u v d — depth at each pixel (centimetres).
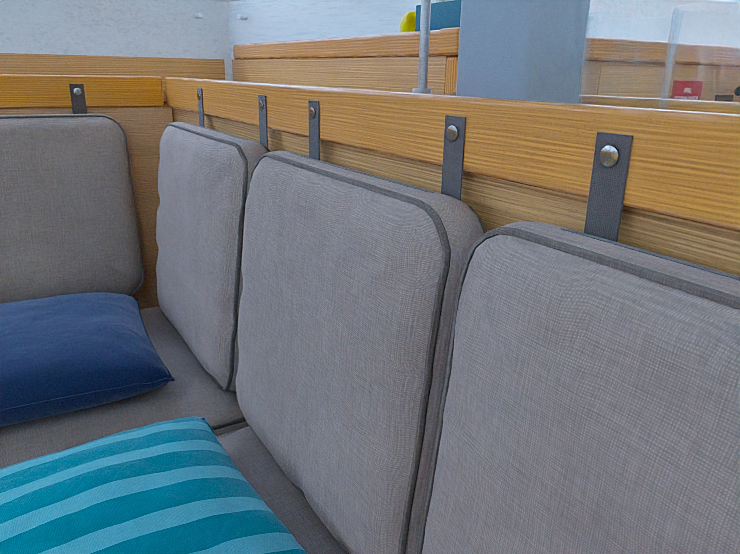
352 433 58.3
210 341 94.1
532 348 38.5
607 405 34.0
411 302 49.9
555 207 48.1
